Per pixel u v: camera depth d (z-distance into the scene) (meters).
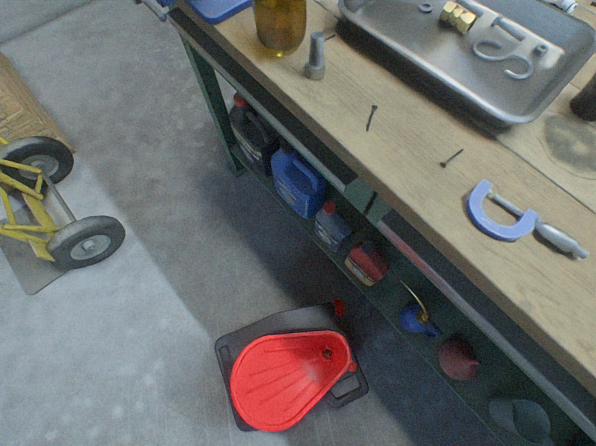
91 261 1.164
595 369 0.329
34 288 1.176
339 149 0.447
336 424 1.027
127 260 1.225
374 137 0.437
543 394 0.899
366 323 1.146
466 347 0.914
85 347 1.107
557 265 0.371
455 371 0.893
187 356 1.099
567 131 0.443
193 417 1.030
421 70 0.459
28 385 1.060
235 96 0.935
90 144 1.425
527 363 0.405
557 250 0.378
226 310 1.159
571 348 0.336
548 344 0.354
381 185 0.419
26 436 1.006
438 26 0.520
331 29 0.517
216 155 1.410
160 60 1.623
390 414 1.039
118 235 1.161
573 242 0.361
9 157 1.129
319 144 0.525
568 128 0.445
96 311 1.153
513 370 0.922
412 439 1.014
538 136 0.440
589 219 0.393
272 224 1.288
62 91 1.539
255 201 1.326
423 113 0.453
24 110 1.137
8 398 1.045
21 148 1.138
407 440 1.013
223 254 1.238
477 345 0.946
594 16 0.535
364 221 1.094
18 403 1.040
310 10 0.533
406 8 0.536
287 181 0.939
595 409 0.384
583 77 0.483
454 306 0.989
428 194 0.404
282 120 0.543
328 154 0.518
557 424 0.872
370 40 0.491
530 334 0.370
